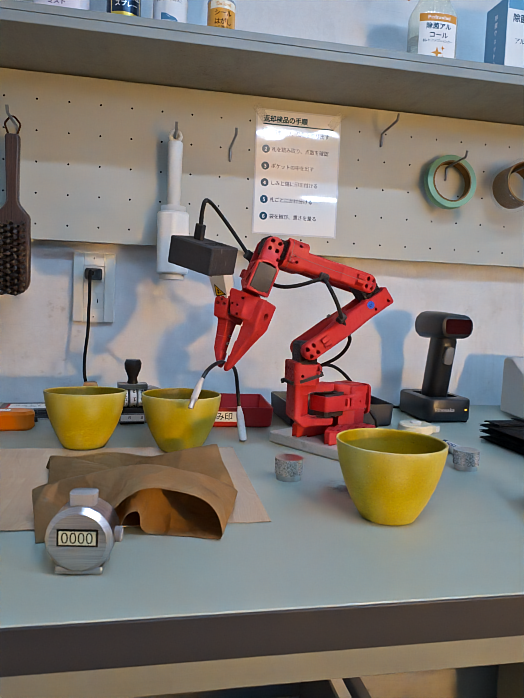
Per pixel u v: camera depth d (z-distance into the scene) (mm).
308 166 1048
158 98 991
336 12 1072
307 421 742
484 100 1006
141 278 1040
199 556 430
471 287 1166
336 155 1057
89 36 820
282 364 1103
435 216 1104
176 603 362
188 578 395
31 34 821
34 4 785
